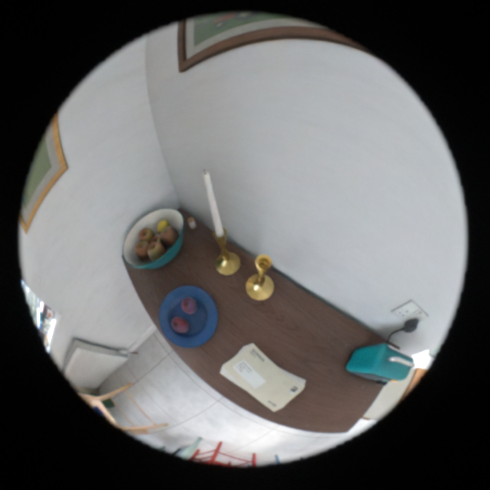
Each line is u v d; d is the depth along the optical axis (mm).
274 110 161
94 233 383
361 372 148
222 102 196
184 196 626
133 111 272
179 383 683
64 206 203
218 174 364
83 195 278
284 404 183
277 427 354
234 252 524
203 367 278
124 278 606
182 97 225
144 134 381
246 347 316
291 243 350
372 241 185
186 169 456
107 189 371
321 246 286
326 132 140
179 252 534
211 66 127
